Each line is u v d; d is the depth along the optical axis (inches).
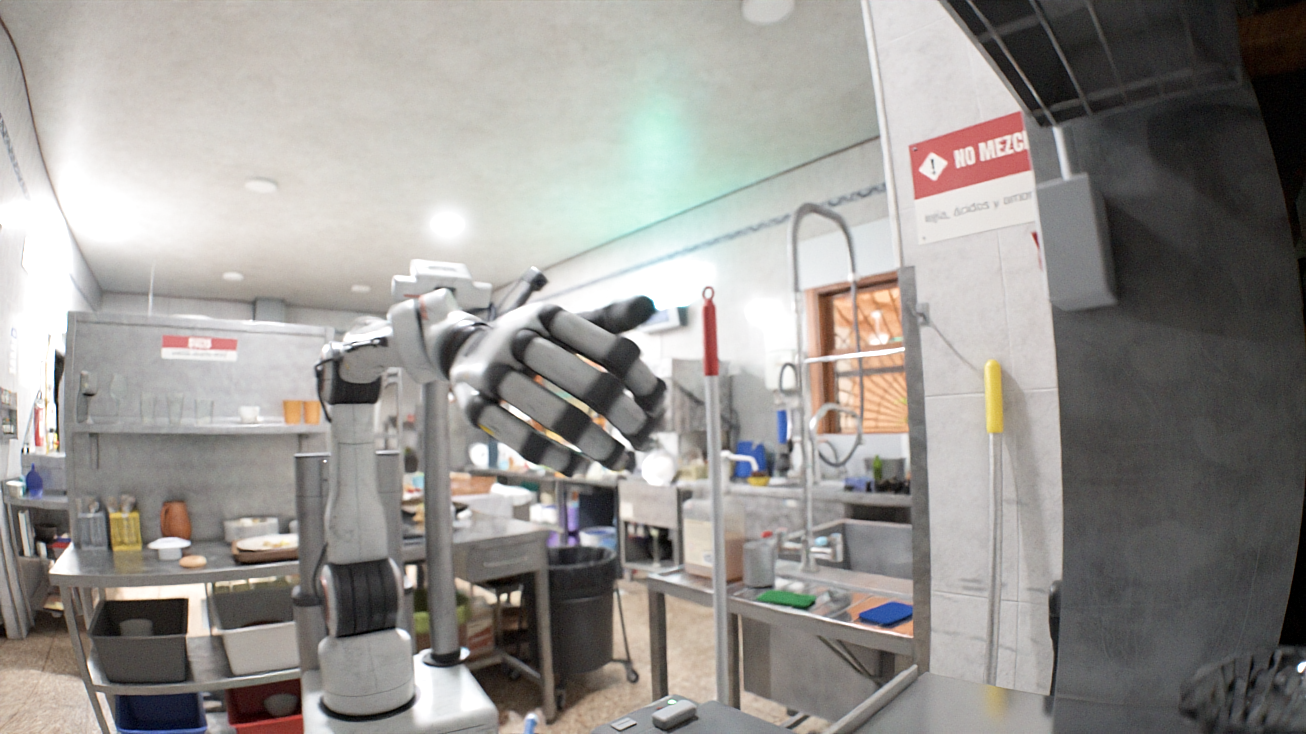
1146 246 15.35
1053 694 19.64
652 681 66.50
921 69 43.40
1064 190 15.14
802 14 103.57
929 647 41.56
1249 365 12.90
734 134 153.04
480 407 16.16
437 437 41.38
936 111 42.57
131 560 62.15
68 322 67.91
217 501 82.03
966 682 18.72
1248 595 12.09
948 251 41.98
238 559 66.01
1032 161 18.02
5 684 58.33
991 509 37.52
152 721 65.62
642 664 118.14
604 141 154.82
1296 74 13.04
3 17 59.43
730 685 74.39
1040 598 35.85
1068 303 15.85
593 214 211.38
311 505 39.05
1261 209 12.40
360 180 168.78
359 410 35.16
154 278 250.61
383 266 264.51
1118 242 16.00
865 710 17.07
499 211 203.53
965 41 40.54
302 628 37.75
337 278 280.35
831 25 106.69
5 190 83.05
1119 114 15.75
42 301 138.91
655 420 16.29
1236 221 13.12
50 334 149.23
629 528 184.43
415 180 172.36
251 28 93.72
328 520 33.46
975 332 40.37
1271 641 10.80
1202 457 13.92
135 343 75.50
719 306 197.18
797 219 69.45
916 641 42.40
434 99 128.16
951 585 40.76
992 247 39.49
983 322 39.94
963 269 41.11
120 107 107.17
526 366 16.36
